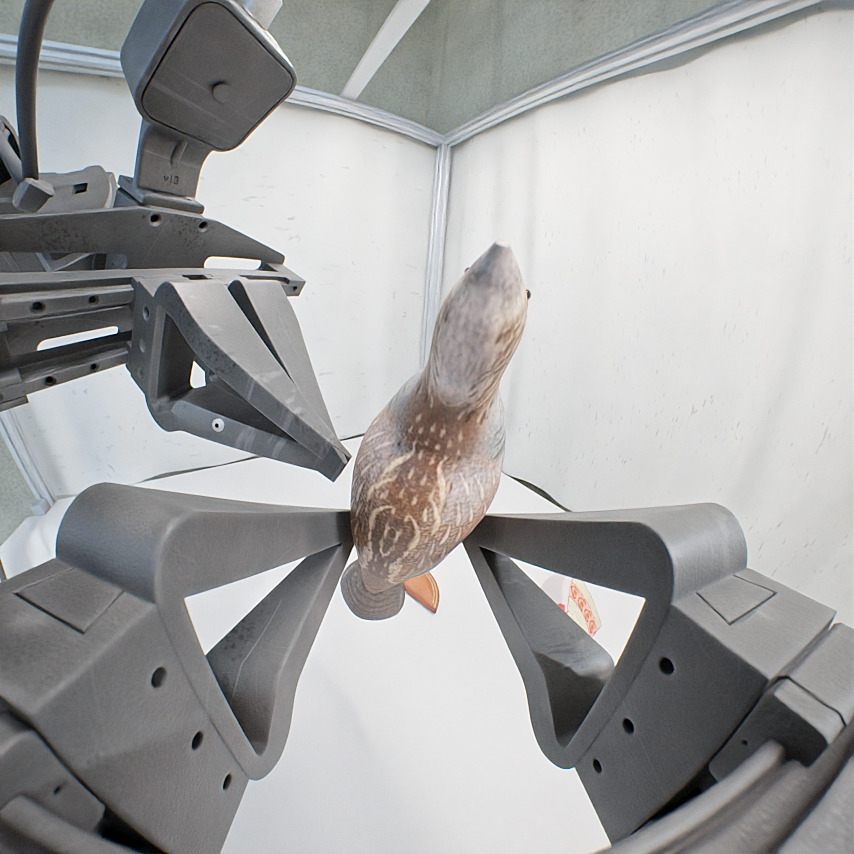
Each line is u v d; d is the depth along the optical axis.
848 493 0.132
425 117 0.704
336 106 0.373
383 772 0.136
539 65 0.344
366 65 0.279
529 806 0.106
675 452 0.344
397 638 0.279
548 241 0.455
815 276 0.140
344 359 0.690
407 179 0.585
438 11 0.461
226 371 0.063
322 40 0.392
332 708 0.188
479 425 0.052
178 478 0.491
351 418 0.767
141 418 0.431
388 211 0.597
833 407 0.146
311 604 0.051
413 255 0.697
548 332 0.515
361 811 0.102
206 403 0.075
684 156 0.216
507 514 0.071
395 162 0.543
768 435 0.226
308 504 0.496
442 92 0.606
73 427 0.323
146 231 0.054
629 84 0.213
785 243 0.154
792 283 0.161
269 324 0.080
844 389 0.133
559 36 0.274
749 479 0.252
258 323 0.078
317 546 0.056
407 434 0.057
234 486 0.508
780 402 0.207
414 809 0.108
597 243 0.385
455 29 0.452
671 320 0.327
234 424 0.076
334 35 0.397
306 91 0.321
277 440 0.081
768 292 0.191
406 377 0.839
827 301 0.137
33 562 0.180
